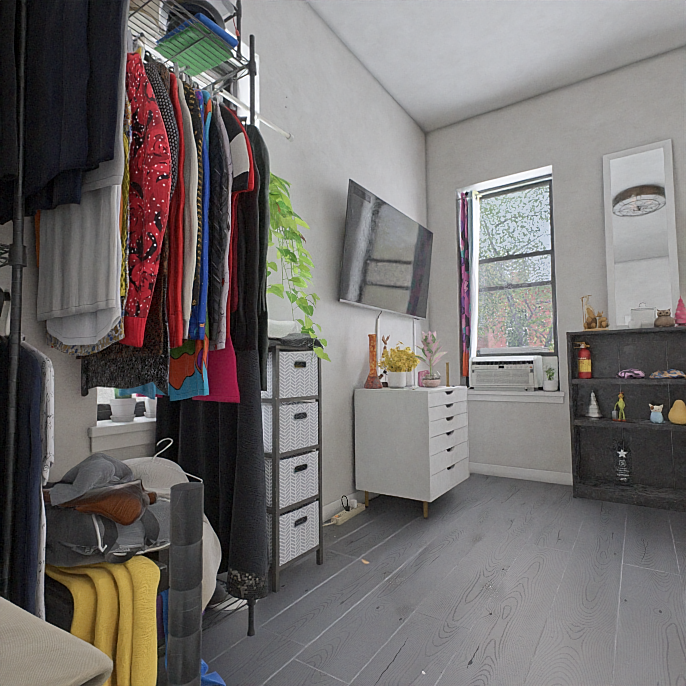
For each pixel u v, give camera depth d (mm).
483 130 3580
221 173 1269
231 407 1377
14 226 907
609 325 2844
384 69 3045
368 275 2773
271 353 1747
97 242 932
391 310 3061
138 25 1345
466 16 2604
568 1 2515
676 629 1411
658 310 2652
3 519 873
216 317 1242
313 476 1866
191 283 1161
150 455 1584
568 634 1383
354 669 1229
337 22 2635
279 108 2252
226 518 1333
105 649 910
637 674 1207
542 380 3479
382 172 3164
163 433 1545
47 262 1055
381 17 2602
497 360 3390
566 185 3222
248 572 1264
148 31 1368
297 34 2403
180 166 1163
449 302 3675
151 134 1045
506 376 3342
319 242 2491
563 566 1851
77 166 827
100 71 827
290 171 2304
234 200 1315
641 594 1625
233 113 1324
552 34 2756
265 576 1309
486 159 3555
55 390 1337
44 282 1069
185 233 1171
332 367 2546
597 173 3116
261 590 1289
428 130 3821
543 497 2830
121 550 973
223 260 1252
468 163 3637
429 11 2564
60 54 896
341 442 2591
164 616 1155
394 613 1504
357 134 2892
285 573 1806
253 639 1370
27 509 887
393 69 3046
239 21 1490
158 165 1030
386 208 2898
